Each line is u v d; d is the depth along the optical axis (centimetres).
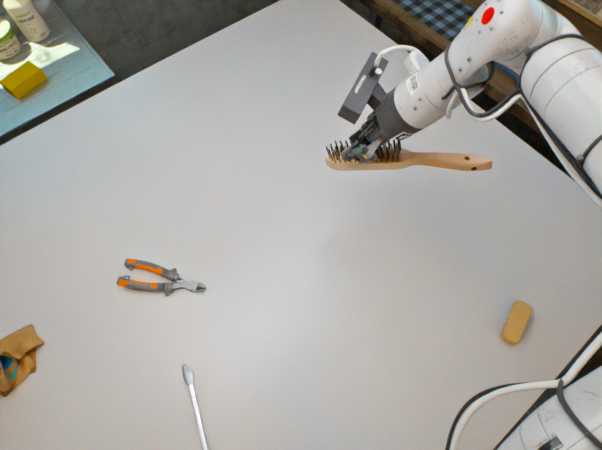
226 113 108.6
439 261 89.6
